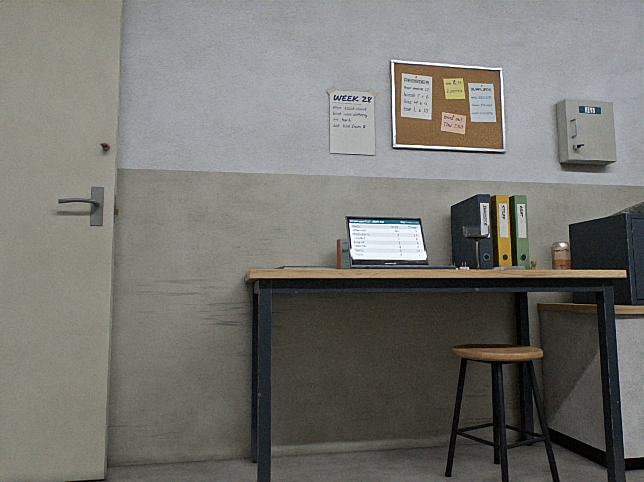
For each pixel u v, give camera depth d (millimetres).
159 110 2123
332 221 2201
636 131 2515
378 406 2152
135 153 2088
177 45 2165
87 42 1939
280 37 2248
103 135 1914
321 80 2260
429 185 2296
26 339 1796
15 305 1801
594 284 1726
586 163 2429
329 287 1568
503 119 2378
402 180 2276
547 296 2339
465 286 1645
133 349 2008
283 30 2254
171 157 2112
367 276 1560
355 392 2141
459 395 1832
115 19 1967
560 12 2511
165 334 2034
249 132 2179
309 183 2201
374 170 2259
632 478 1789
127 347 2005
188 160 2122
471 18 2422
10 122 1862
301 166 2203
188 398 2024
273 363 2095
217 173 2137
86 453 1791
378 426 2143
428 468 1903
